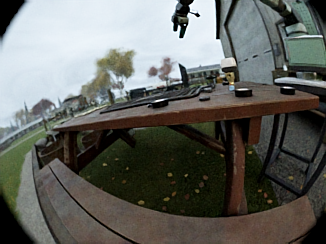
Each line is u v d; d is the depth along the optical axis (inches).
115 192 32.10
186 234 7.19
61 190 13.30
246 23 99.04
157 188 32.84
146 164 47.17
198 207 22.80
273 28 47.08
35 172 25.00
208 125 72.33
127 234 7.49
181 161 44.69
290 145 27.43
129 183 36.59
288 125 39.66
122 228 8.30
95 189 15.22
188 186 31.24
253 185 22.49
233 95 11.35
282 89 7.55
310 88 6.99
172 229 8.13
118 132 54.48
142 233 7.78
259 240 3.14
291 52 9.64
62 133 27.38
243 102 8.00
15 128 871.23
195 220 8.77
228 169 12.62
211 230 6.91
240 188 9.02
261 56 101.16
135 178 39.11
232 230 5.95
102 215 9.93
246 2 65.79
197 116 9.55
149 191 31.92
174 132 74.18
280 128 41.10
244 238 4.35
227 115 8.66
